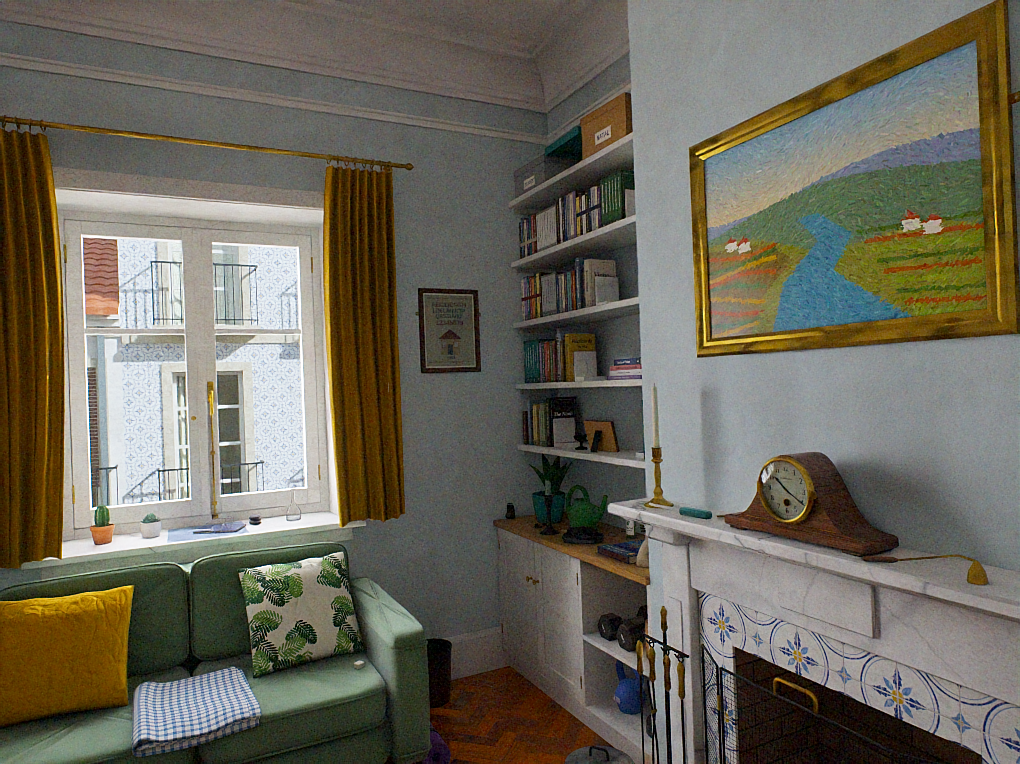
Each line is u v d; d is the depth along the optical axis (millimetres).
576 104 3452
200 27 2894
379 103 3289
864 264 1621
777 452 1879
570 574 2881
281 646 2486
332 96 3186
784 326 1836
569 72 3422
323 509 3460
